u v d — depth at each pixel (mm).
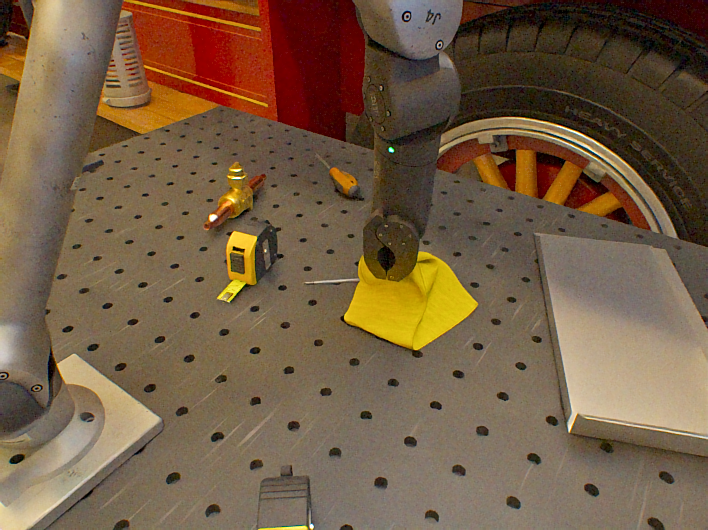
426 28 400
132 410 505
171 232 796
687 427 514
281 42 1308
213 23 1813
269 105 1345
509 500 460
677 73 810
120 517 437
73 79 322
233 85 1899
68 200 366
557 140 969
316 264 732
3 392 376
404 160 488
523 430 510
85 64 321
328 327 627
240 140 1089
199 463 478
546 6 933
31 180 343
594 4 923
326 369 572
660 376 567
